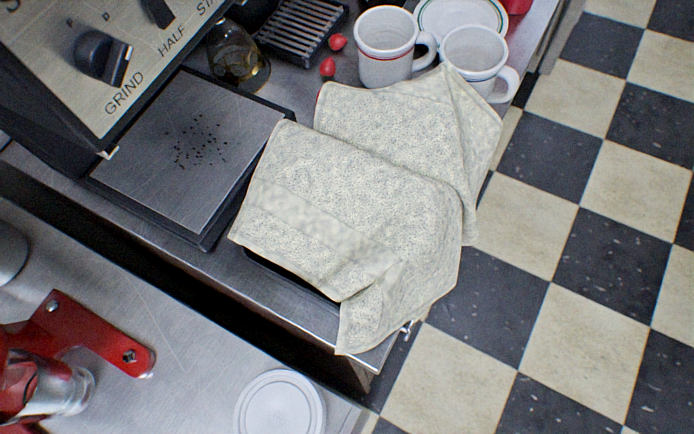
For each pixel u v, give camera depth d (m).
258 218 0.448
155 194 0.539
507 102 0.617
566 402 1.263
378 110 0.510
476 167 0.568
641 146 1.596
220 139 0.568
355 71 0.657
